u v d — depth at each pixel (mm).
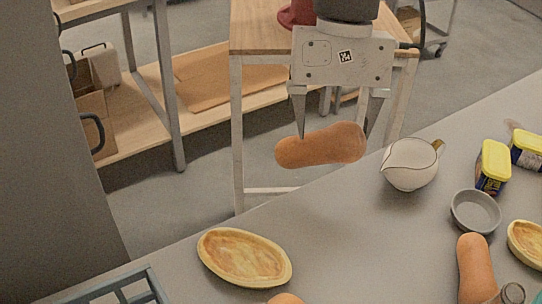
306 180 1911
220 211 1763
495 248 576
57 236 519
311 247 578
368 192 656
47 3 340
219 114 1880
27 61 362
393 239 590
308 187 660
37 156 433
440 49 2767
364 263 560
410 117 2285
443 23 3287
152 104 1922
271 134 2131
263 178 1910
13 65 355
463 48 2973
